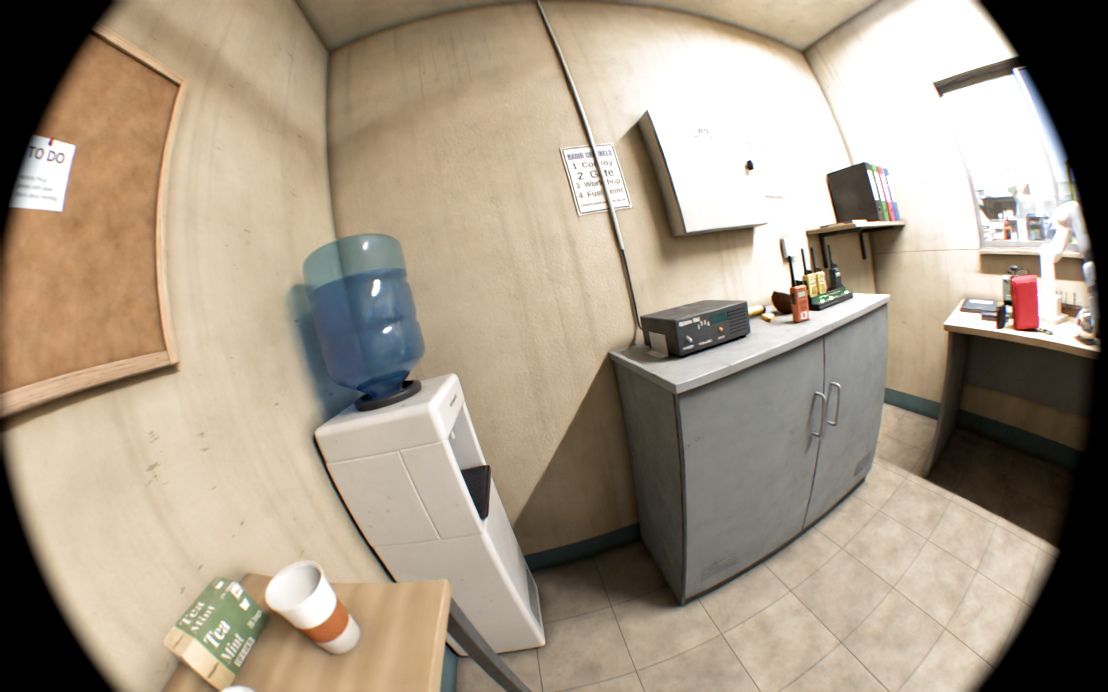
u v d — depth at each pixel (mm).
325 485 563
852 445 772
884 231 1048
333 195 857
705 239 1042
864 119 844
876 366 742
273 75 431
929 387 885
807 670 326
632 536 1182
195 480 231
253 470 366
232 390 367
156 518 135
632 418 976
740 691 379
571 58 881
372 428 578
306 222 697
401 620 217
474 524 636
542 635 752
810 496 766
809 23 671
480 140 900
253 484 353
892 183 865
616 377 1051
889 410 1173
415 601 245
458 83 851
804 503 764
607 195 964
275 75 440
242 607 151
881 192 833
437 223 925
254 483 357
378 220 896
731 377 637
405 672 153
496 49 842
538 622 781
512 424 1044
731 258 1066
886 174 831
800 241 1104
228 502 281
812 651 375
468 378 1005
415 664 164
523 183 940
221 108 285
